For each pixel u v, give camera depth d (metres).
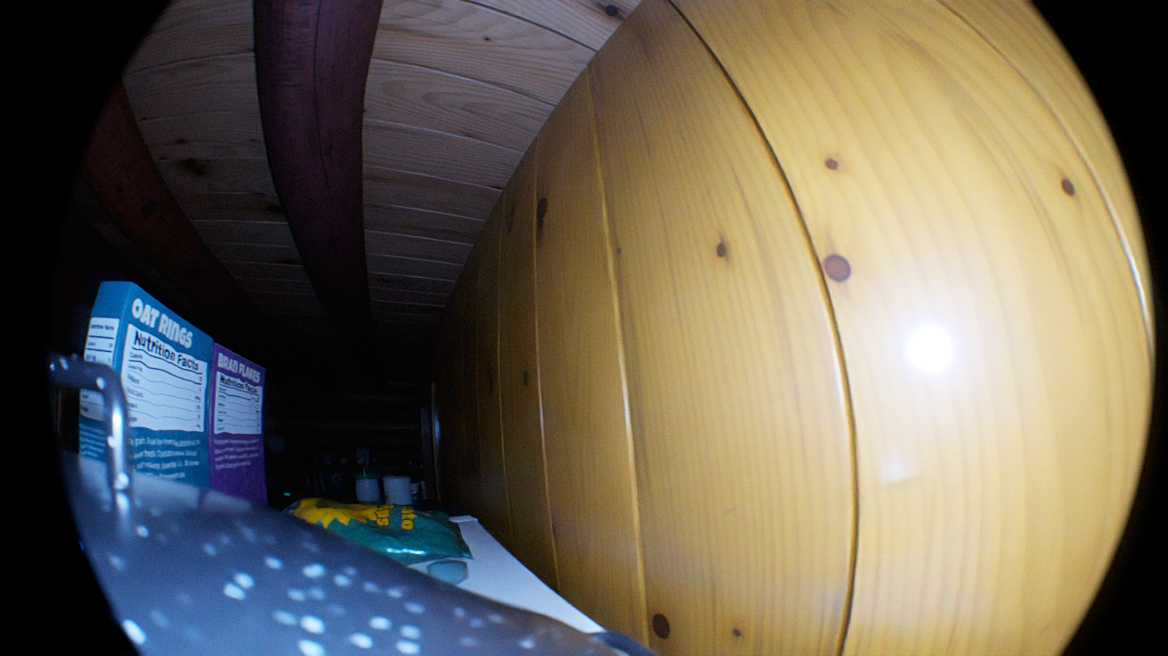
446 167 0.598
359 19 0.177
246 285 0.789
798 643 0.124
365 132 0.439
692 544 0.211
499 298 0.631
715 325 0.214
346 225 0.531
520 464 0.494
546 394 0.424
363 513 0.331
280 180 0.328
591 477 0.326
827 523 0.134
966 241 0.082
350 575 0.052
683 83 0.237
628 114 0.307
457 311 1.060
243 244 0.586
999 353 0.070
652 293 0.268
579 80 0.423
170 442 0.119
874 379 0.125
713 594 0.187
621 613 0.266
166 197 0.232
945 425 0.091
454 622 0.059
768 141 0.176
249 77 0.196
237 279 0.730
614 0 0.289
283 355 1.324
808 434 0.154
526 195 0.556
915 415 0.105
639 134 0.290
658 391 0.256
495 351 0.630
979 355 0.079
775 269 0.177
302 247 0.513
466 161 0.594
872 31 0.090
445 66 0.361
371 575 0.059
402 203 0.676
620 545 0.279
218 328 1.049
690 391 0.229
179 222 0.311
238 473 0.260
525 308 0.505
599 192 0.346
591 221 0.356
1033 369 0.054
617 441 0.295
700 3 0.207
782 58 0.152
